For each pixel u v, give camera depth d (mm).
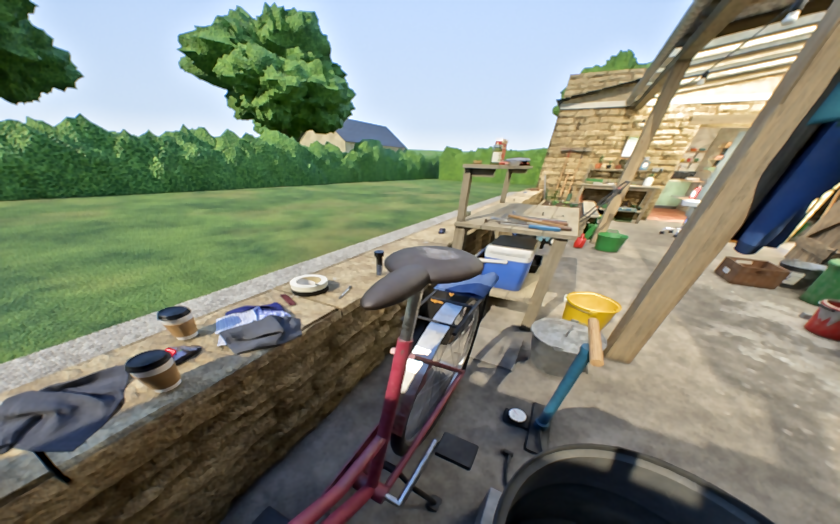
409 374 623
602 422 1085
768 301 2149
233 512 777
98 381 567
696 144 6702
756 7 2176
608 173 5319
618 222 5149
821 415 1146
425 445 977
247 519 763
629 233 4294
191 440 611
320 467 897
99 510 491
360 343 1112
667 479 443
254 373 697
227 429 681
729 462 950
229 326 765
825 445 1018
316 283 958
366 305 340
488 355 1432
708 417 1121
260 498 811
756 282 2386
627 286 2351
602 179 5309
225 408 653
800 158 840
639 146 2981
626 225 4895
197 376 594
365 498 576
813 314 1759
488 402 1161
